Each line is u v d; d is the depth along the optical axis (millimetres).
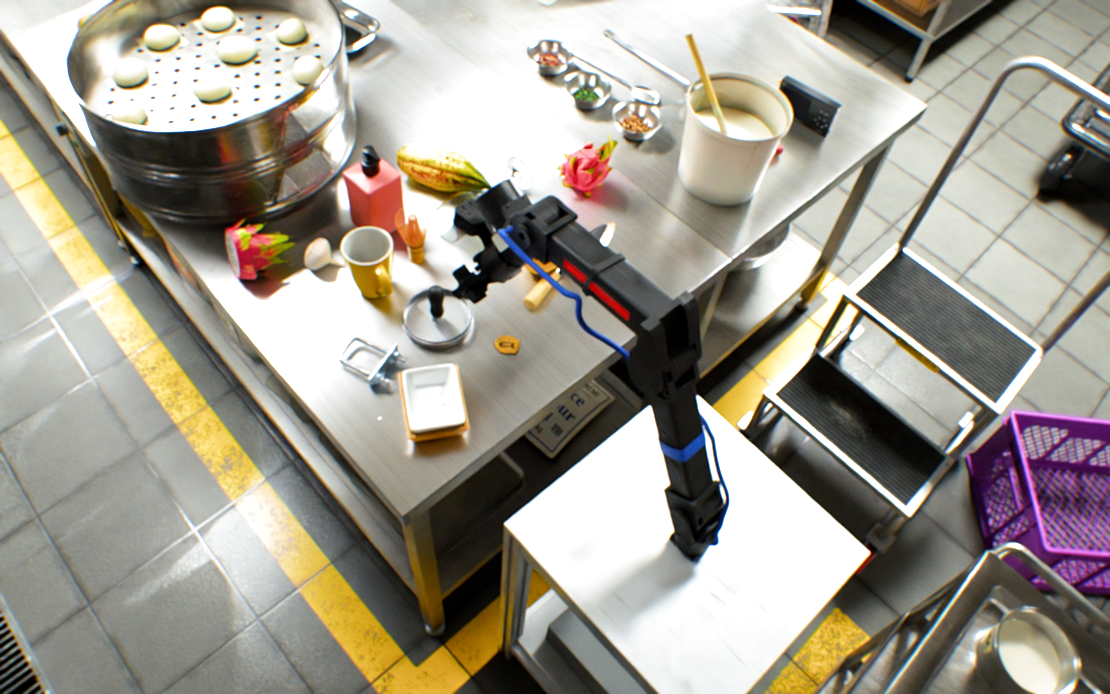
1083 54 3635
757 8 2079
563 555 1234
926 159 3043
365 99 1732
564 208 1073
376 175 1413
